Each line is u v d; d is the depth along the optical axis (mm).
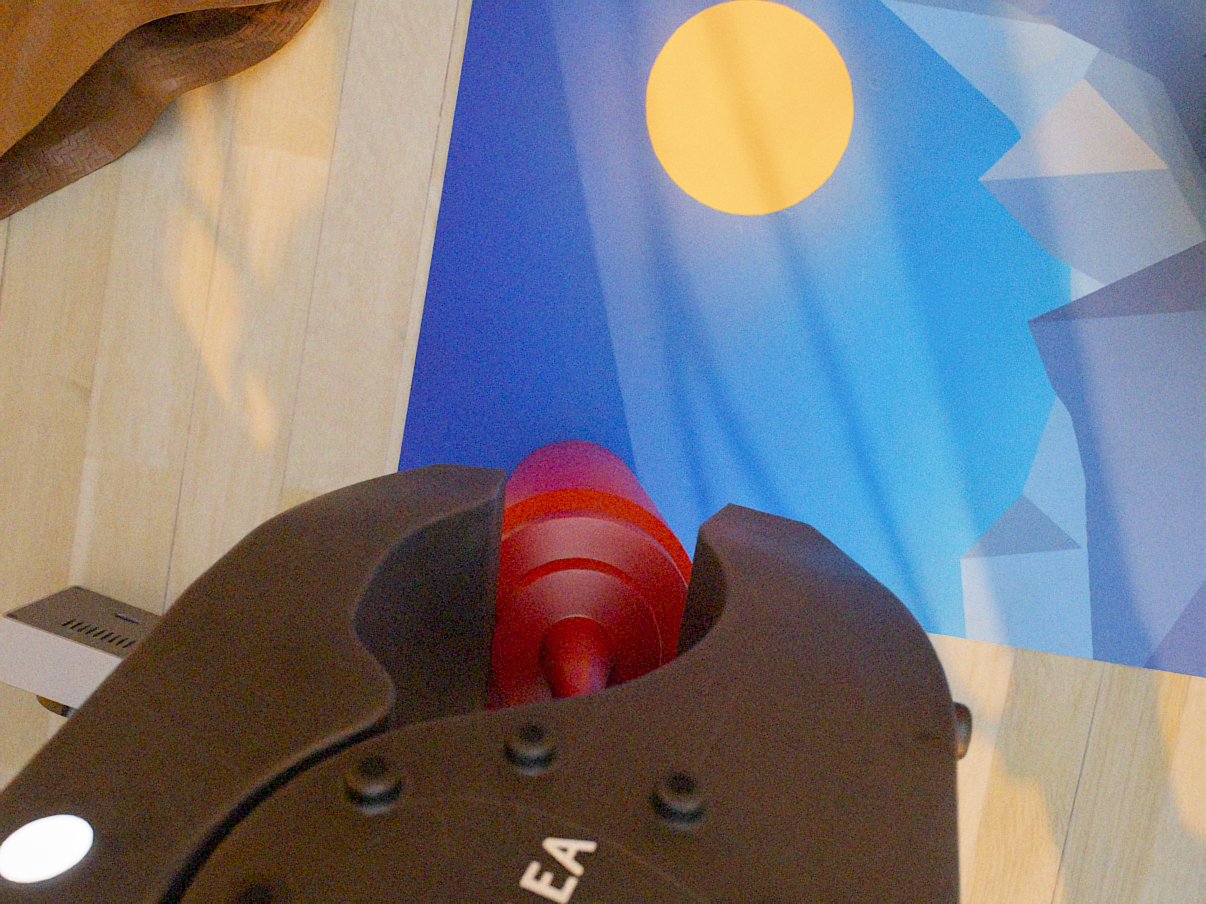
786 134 327
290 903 50
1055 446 341
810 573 109
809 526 138
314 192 323
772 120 326
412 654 110
